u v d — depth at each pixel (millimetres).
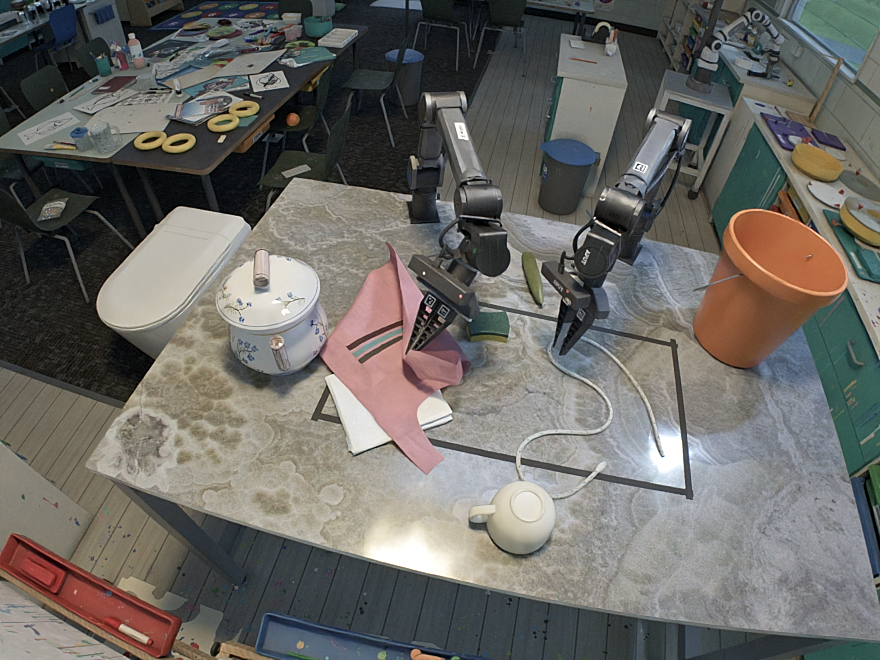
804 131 2267
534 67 4598
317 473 818
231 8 5827
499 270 782
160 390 909
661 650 1365
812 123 2524
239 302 810
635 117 3951
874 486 1196
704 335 1028
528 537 700
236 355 895
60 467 1669
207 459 821
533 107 3925
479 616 1439
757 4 3598
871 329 1323
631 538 760
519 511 712
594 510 792
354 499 791
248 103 2290
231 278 846
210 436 851
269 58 2784
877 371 1287
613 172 3277
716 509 794
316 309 911
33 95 2573
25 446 1710
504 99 4001
